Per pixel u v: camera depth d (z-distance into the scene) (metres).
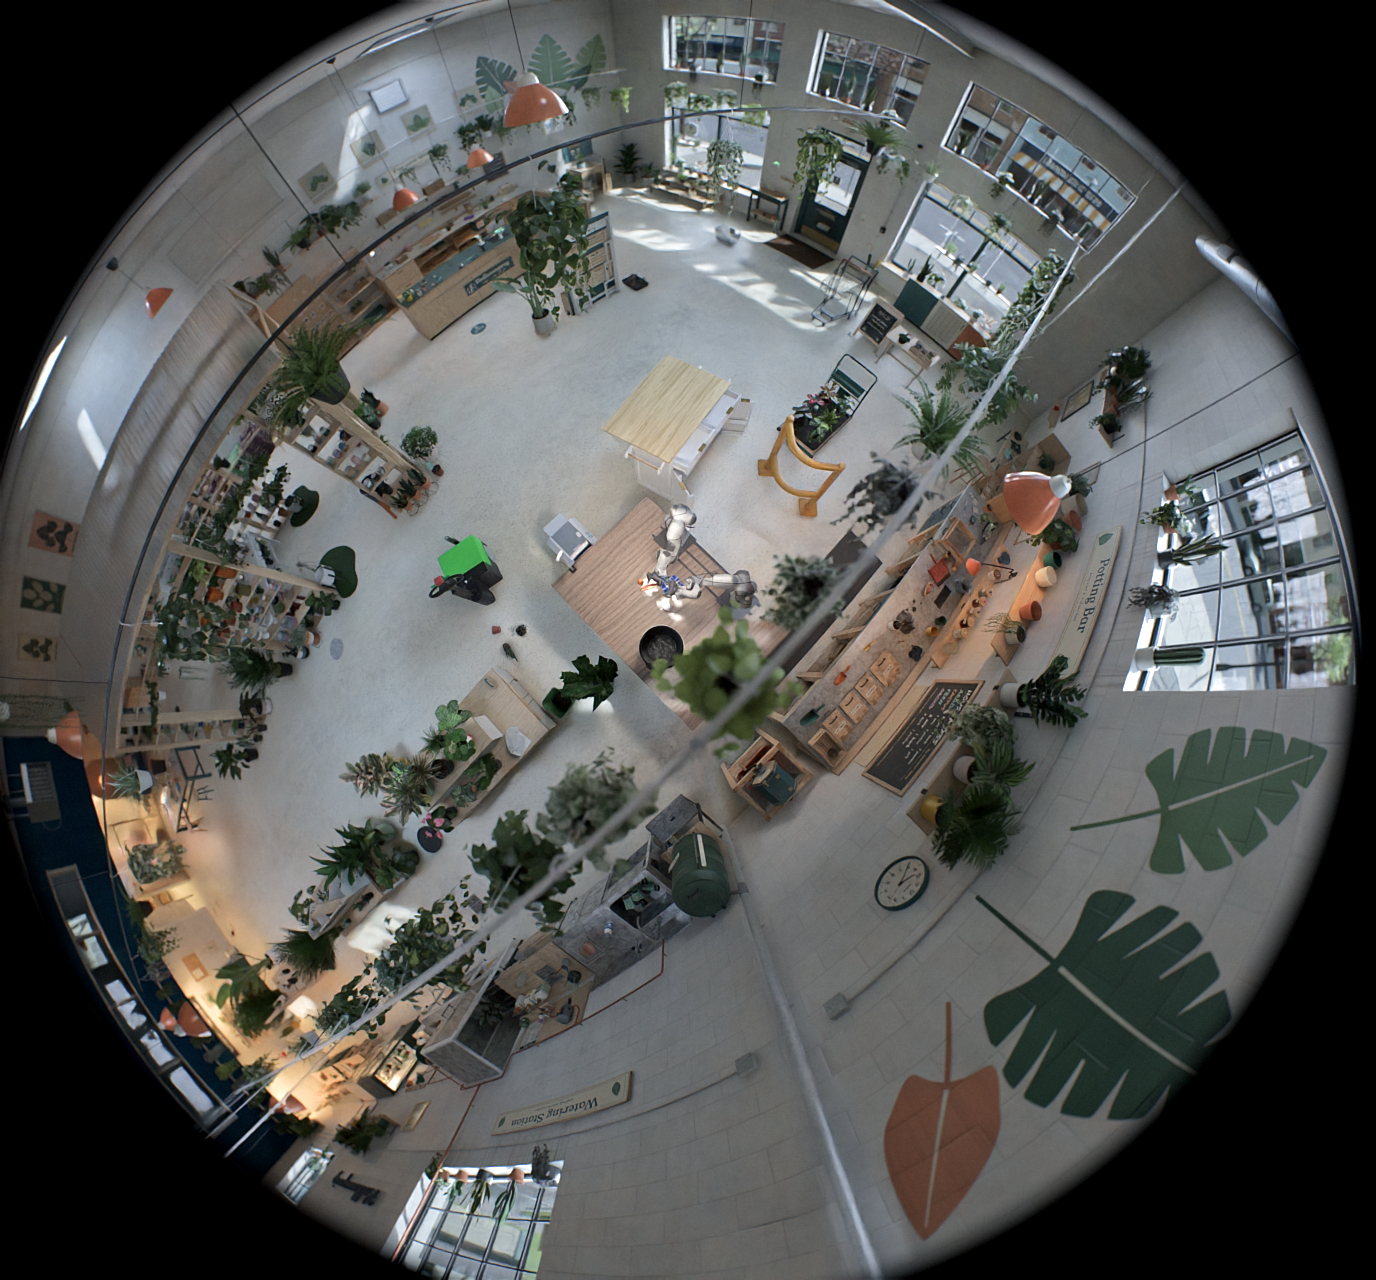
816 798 3.117
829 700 3.324
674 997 2.061
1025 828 1.199
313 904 3.269
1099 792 0.934
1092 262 1.516
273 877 3.916
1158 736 0.764
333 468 3.079
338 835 4.041
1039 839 1.085
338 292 3.760
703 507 4.423
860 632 3.406
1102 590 1.526
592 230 3.465
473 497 4.464
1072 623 1.679
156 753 4.066
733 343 4.670
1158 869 0.462
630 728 4.198
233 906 3.771
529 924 3.959
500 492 4.465
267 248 1.858
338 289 3.708
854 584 4.327
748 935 2.208
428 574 4.376
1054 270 1.703
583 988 2.893
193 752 4.109
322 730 4.189
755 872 2.872
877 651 3.361
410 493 4.223
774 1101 0.872
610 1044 1.888
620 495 4.443
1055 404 3.584
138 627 1.535
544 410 4.573
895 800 2.235
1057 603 1.969
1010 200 1.727
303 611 3.987
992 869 1.201
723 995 1.799
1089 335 2.463
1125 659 1.155
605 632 3.515
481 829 4.084
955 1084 0.482
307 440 4.649
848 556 4.360
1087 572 1.748
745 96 2.302
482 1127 1.262
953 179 2.055
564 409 4.570
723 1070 1.211
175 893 3.631
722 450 4.494
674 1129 0.922
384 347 4.805
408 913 3.941
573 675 3.676
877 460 1.354
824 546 4.375
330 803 4.088
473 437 4.551
